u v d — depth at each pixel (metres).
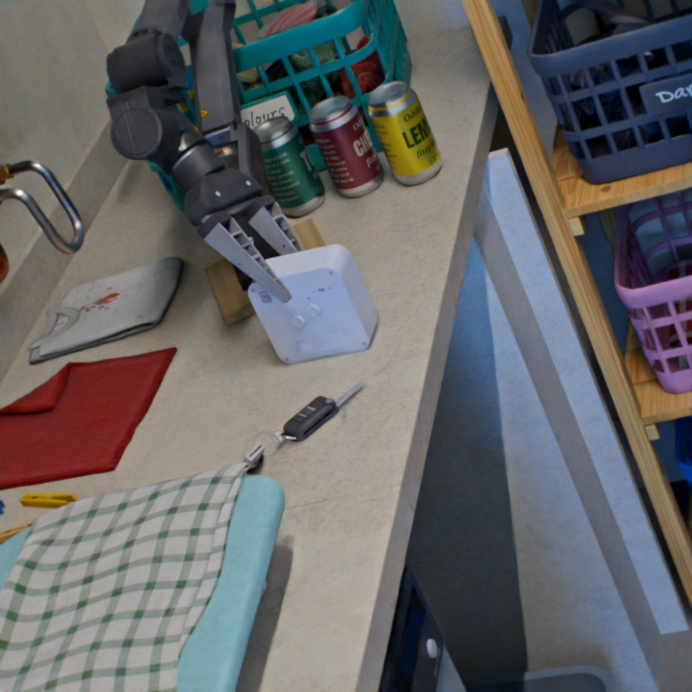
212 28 2.057
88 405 1.962
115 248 2.322
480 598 2.465
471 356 2.221
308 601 1.501
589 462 2.429
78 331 2.116
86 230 2.408
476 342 2.207
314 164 2.256
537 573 2.419
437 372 1.781
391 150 2.094
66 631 1.451
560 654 2.502
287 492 1.658
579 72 2.278
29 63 2.395
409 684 1.550
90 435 1.900
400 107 2.061
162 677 1.344
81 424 1.923
